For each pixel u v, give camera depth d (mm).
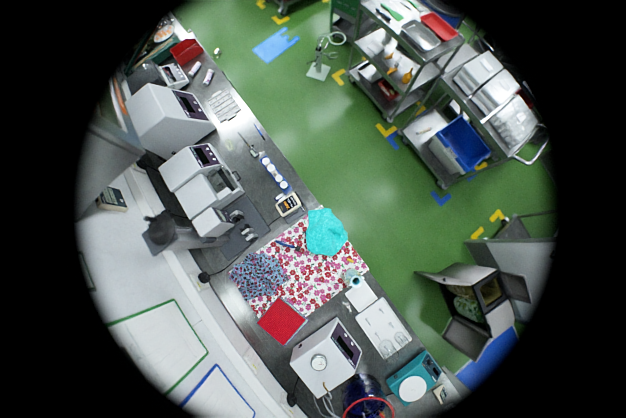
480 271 1464
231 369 715
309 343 893
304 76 2161
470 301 1571
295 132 2069
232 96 1158
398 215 1944
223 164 1027
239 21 2297
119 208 687
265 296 1013
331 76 2159
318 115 2093
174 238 572
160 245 547
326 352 826
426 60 1198
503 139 1143
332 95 2125
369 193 1976
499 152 1142
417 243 1906
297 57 2199
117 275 542
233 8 2338
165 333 561
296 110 2104
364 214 1948
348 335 931
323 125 2077
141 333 484
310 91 2134
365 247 1906
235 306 992
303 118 2090
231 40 2251
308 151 2040
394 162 2017
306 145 2049
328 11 2302
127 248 645
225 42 2249
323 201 1969
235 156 1116
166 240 547
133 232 717
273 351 975
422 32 1252
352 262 1029
